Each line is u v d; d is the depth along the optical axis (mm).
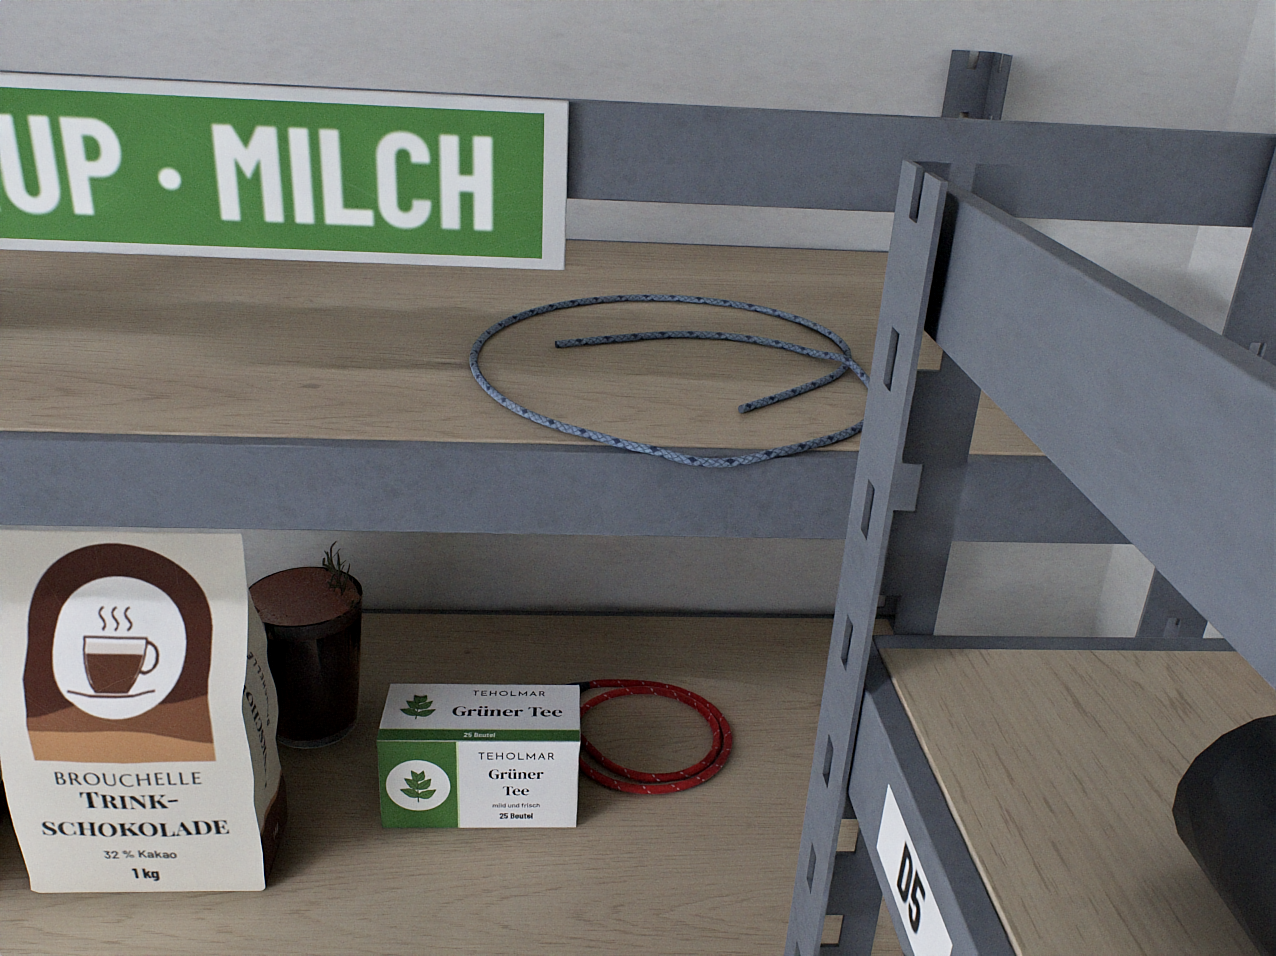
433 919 715
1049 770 323
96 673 657
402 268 794
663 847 785
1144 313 201
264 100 441
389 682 944
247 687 696
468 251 472
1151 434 197
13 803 683
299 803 805
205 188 454
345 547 1033
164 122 442
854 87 888
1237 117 905
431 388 579
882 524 333
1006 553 1084
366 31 846
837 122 464
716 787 845
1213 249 934
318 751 858
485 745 761
